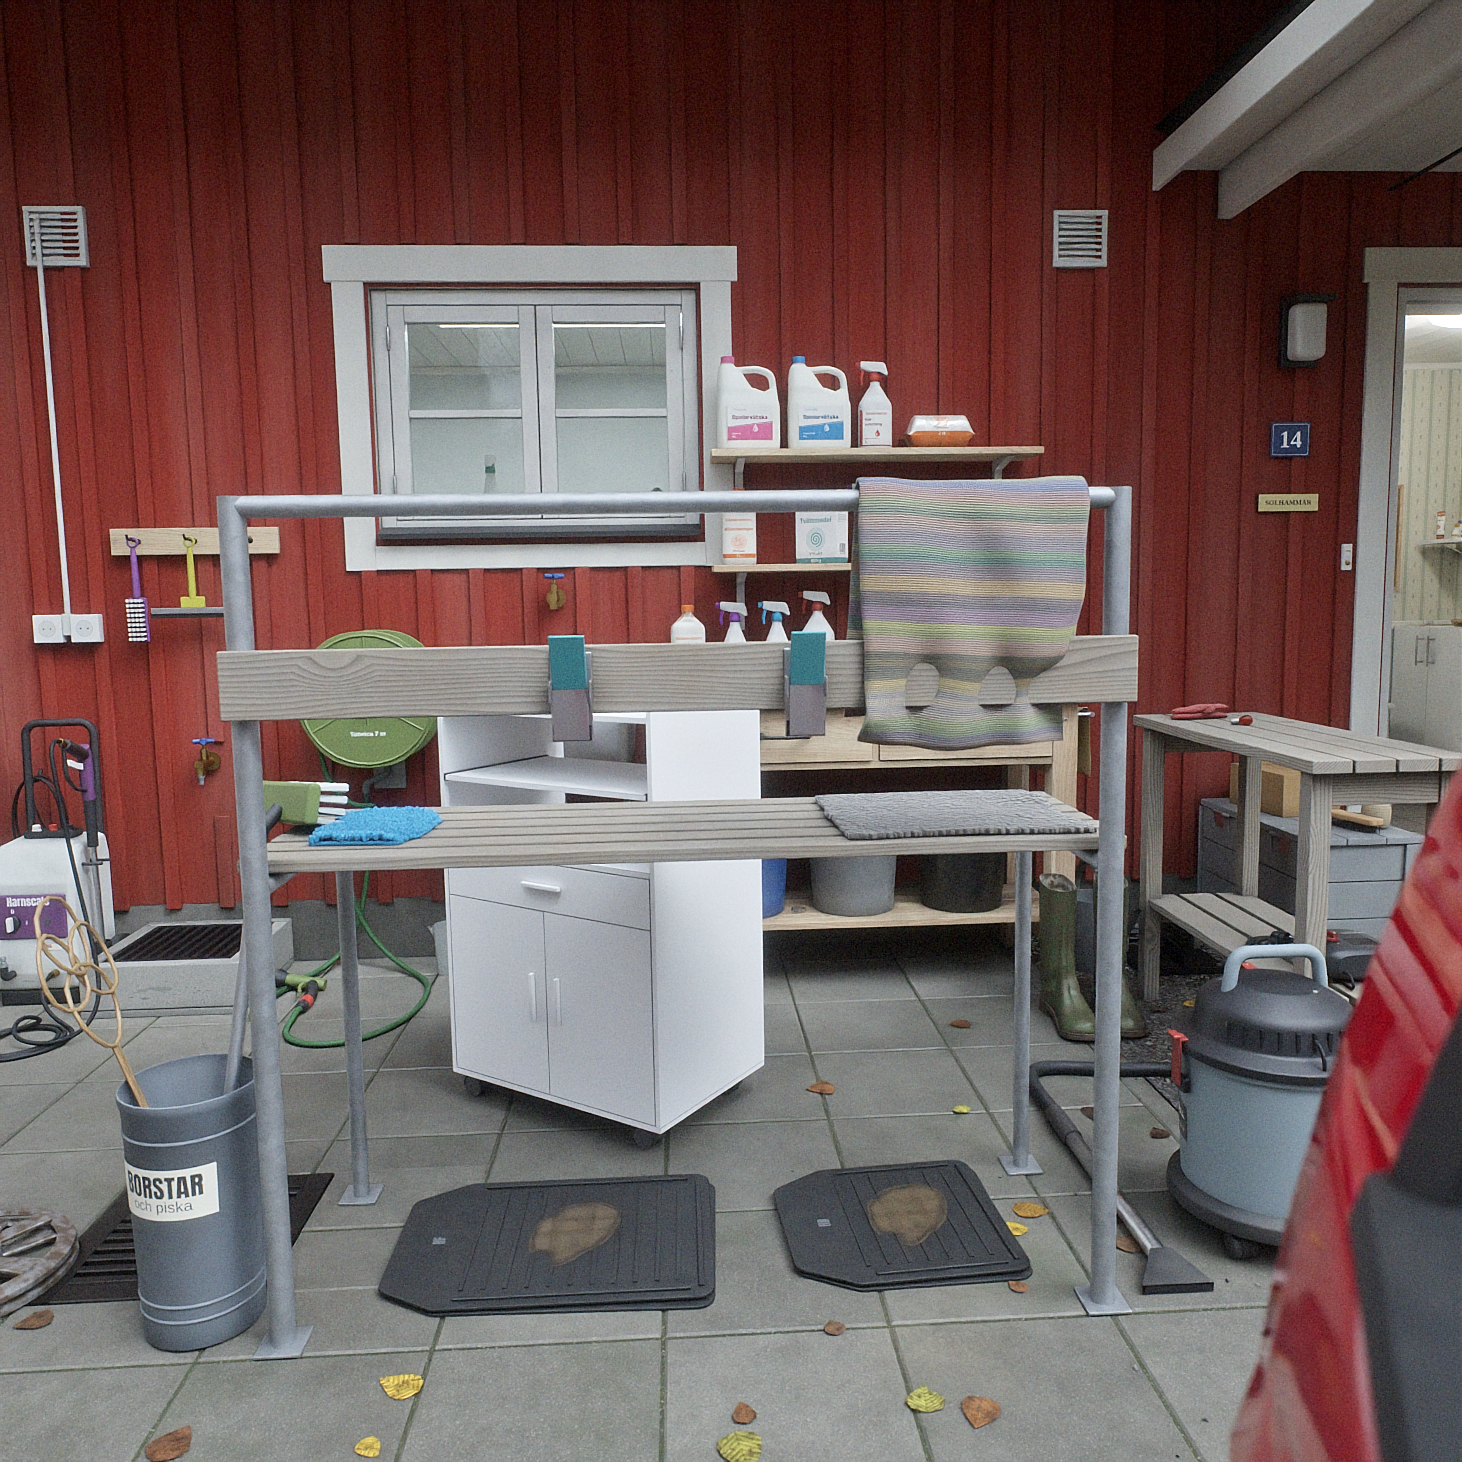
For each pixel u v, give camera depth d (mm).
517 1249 1985
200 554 3482
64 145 3340
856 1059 2813
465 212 3426
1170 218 3565
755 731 2534
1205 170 3542
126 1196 2213
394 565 3524
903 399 3576
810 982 3377
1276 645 3733
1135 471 3644
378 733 3343
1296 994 1942
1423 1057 281
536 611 3565
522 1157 2345
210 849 3598
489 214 3444
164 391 3443
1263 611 3718
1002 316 3553
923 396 3579
